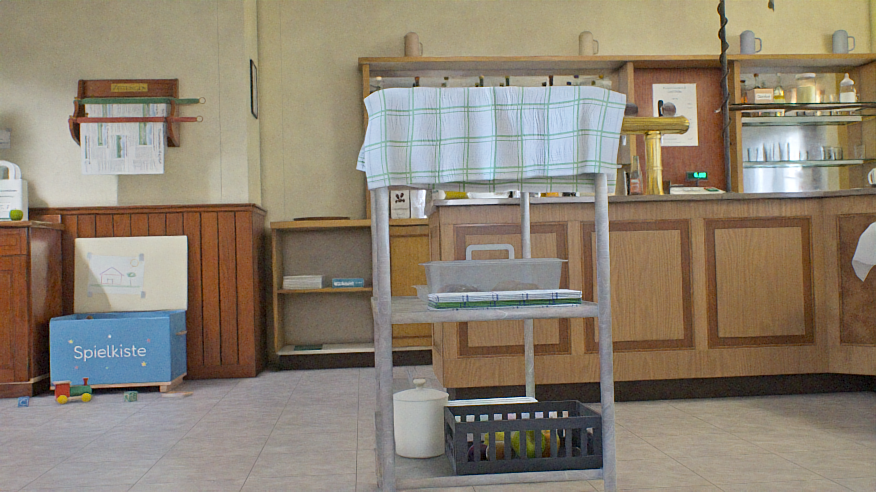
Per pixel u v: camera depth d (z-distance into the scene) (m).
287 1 5.693
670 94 5.875
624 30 5.882
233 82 5.008
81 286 4.835
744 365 3.796
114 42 4.957
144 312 4.830
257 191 5.457
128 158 4.756
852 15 6.023
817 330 3.828
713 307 3.798
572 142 1.639
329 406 3.895
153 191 4.956
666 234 3.783
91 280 4.843
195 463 2.843
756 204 3.818
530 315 1.701
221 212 4.968
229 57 5.010
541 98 1.651
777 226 3.831
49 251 4.671
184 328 4.830
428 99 1.629
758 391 3.858
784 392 3.868
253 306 4.972
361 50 5.727
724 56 3.849
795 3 5.990
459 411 1.893
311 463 2.797
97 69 4.945
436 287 3.915
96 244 4.871
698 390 3.835
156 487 2.547
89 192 4.925
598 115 1.656
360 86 5.721
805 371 3.819
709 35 5.932
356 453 2.925
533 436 1.744
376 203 1.660
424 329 5.269
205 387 4.615
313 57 5.699
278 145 5.666
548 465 1.715
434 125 1.635
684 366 3.773
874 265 3.716
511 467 1.707
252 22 5.424
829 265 3.826
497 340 3.709
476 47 5.793
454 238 3.703
